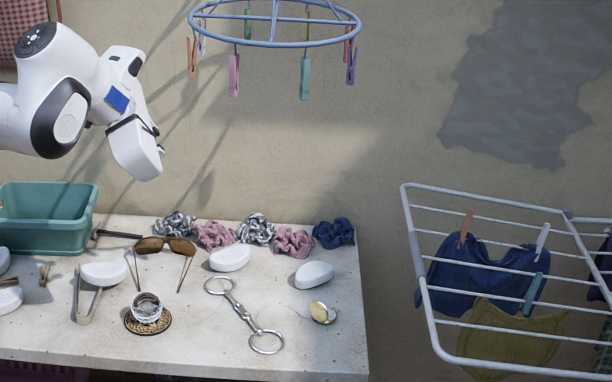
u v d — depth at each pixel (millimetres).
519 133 1565
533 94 1519
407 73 1502
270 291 1445
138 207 1670
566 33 1450
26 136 893
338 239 1590
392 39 1466
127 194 1653
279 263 1532
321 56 1486
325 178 1627
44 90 896
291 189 1642
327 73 1505
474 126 1559
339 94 1528
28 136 892
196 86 1521
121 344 1274
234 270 1495
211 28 1458
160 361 1245
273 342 1309
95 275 1376
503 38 1459
